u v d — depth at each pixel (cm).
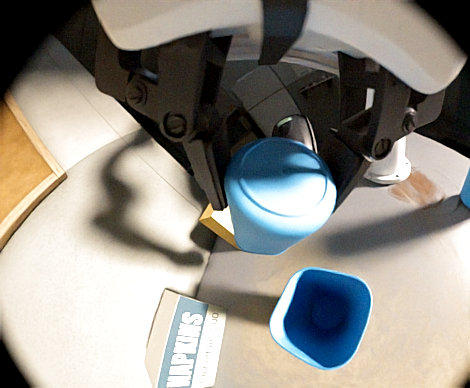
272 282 19.0
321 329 9.3
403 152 8.5
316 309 11.7
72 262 7.8
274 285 18.4
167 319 12.6
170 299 15.6
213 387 8.6
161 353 8.2
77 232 10.0
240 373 9.8
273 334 6.2
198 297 27.8
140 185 25.1
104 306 10.4
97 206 14.8
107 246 15.4
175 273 27.2
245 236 6.1
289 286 8.3
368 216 13.8
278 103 109.1
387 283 7.4
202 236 38.3
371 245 11.5
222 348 14.5
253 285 21.0
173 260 28.1
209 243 39.7
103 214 15.9
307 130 12.6
